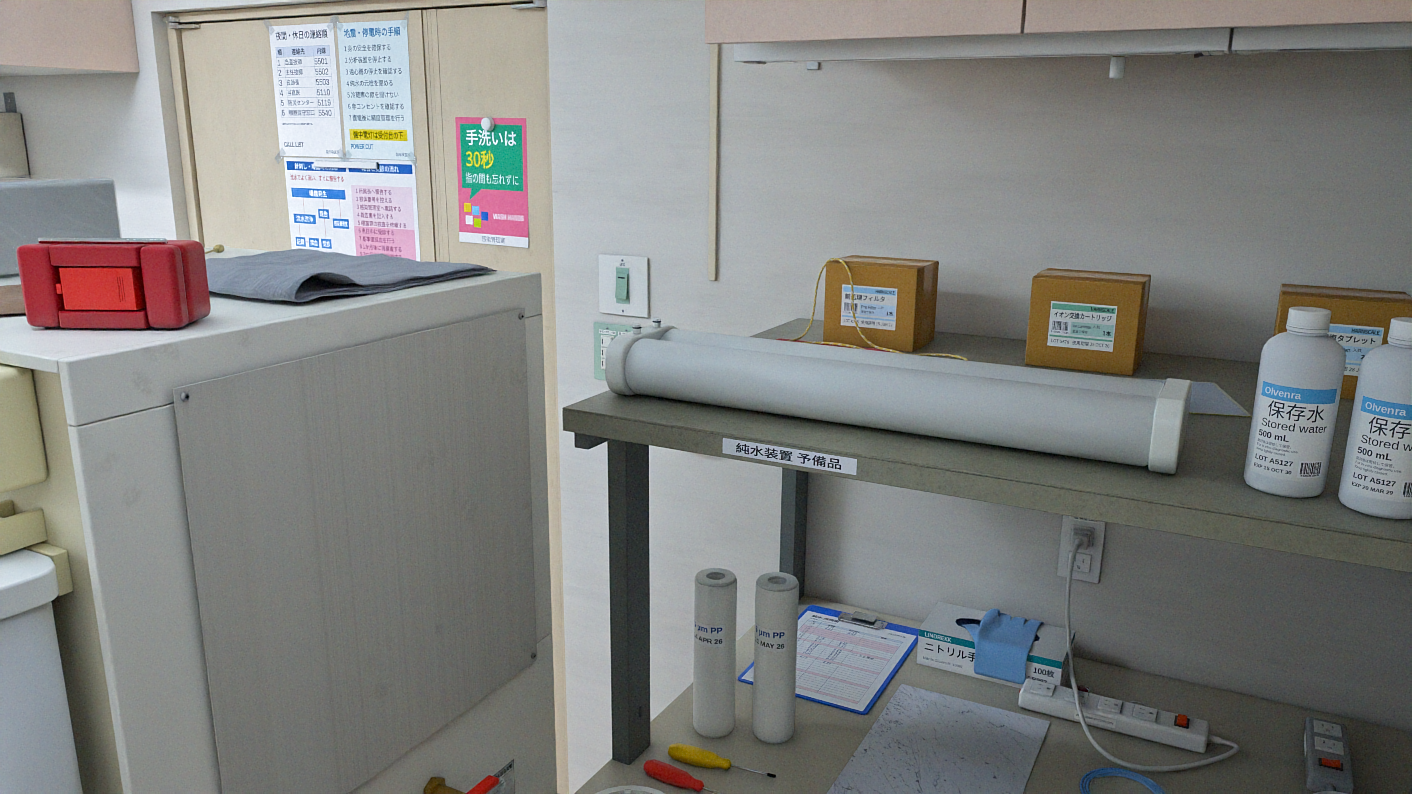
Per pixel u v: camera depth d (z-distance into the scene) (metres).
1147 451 1.031
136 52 2.600
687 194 1.965
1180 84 1.541
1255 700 1.661
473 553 1.176
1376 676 1.590
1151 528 0.977
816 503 1.980
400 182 2.356
